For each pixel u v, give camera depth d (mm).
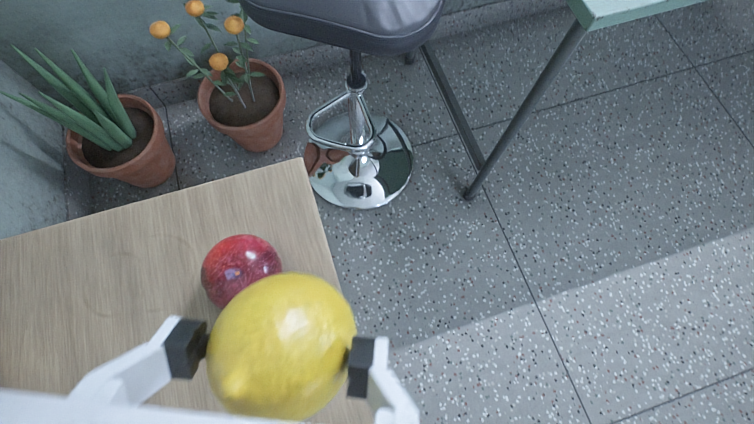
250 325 148
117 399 130
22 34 971
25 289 357
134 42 1086
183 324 159
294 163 404
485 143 1289
